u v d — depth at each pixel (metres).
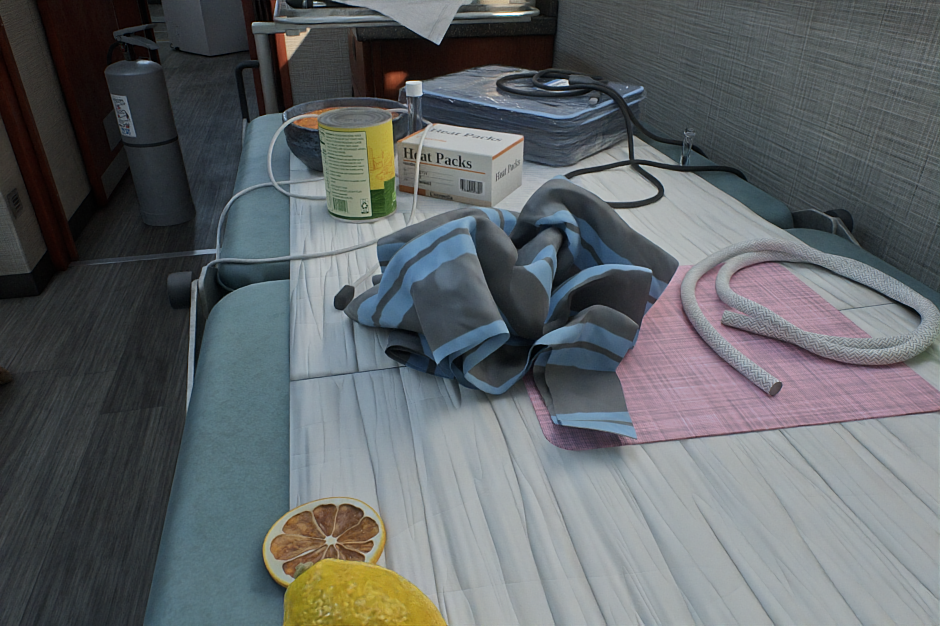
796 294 0.568
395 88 1.586
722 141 0.994
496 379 0.458
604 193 0.781
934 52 0.642
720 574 0.328
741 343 0.503
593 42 1.399
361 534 0.347
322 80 2.226
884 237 0.725
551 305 0.482
